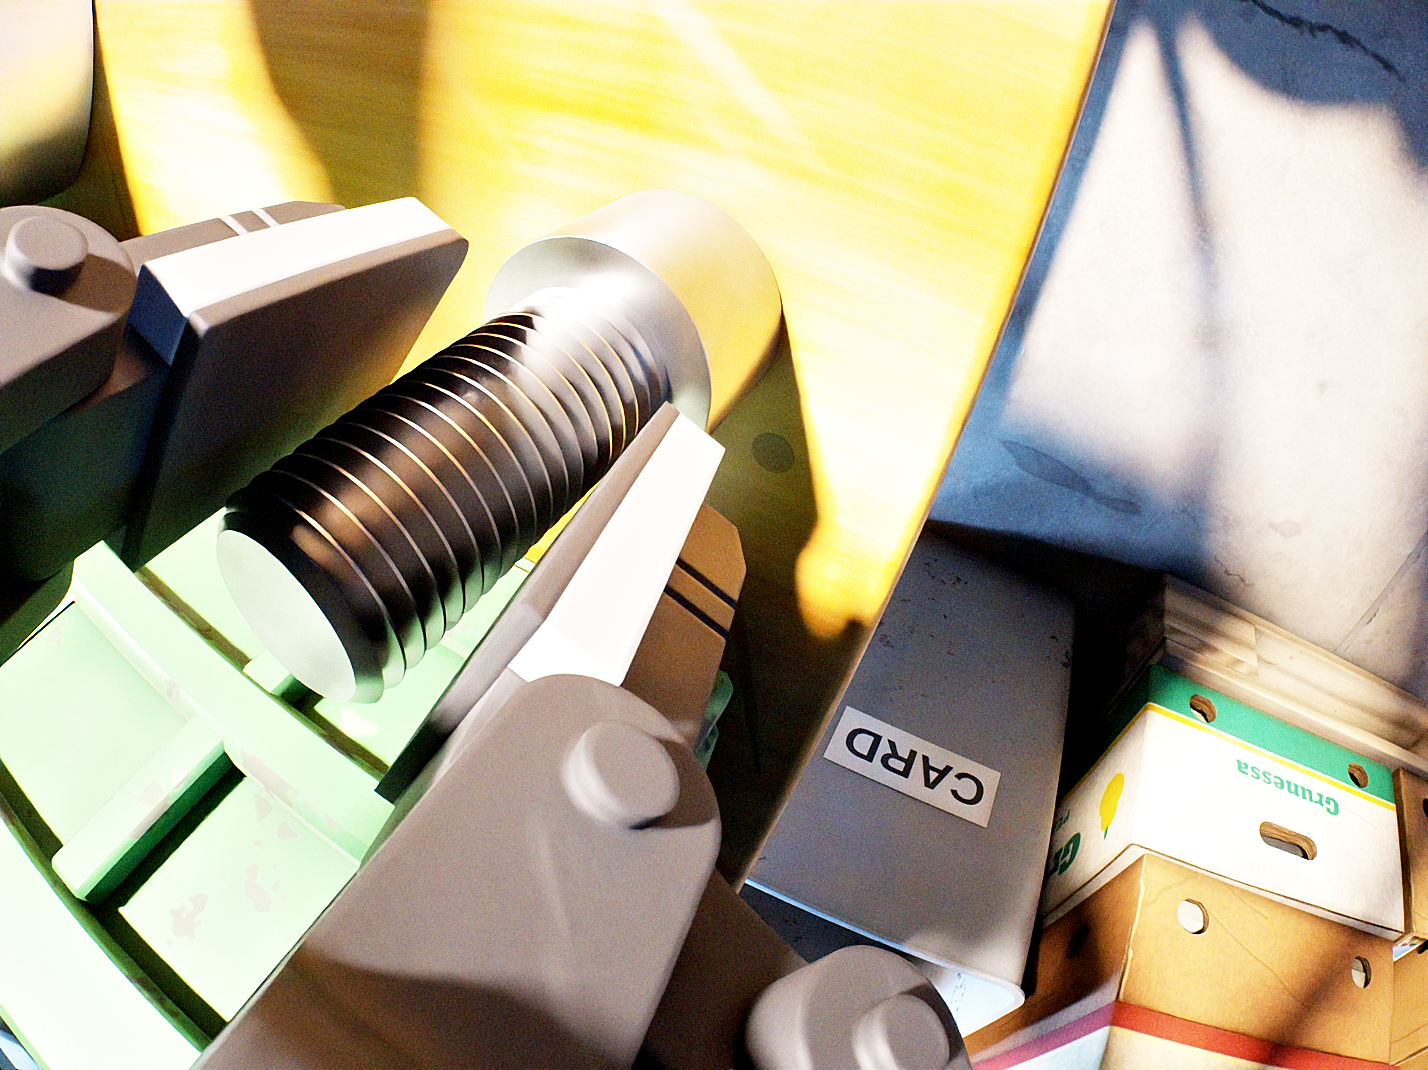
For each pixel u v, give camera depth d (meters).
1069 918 0.681
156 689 0.096
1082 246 0.761
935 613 0.904
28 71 0.117
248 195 0.131
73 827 0.078
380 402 0.065
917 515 0.106
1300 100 0.571
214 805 0.089
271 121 0.119
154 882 0.077
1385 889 0.559
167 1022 0.059
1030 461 0.915
